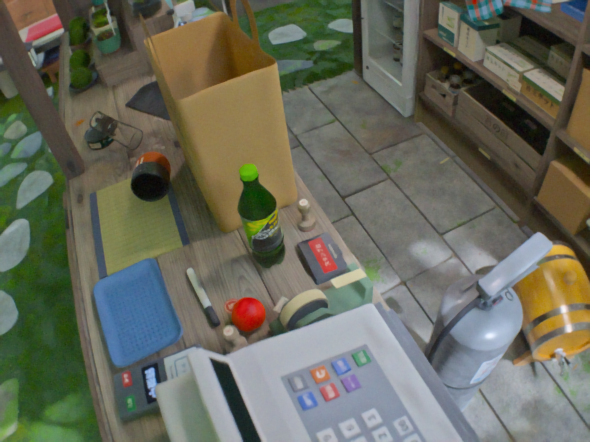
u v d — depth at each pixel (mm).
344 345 579
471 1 1507
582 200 1431
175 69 884
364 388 536
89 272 863
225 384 497
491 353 943
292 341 576
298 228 881
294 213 907
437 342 953
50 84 3167
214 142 730
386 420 507
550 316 1244
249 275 822
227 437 438
